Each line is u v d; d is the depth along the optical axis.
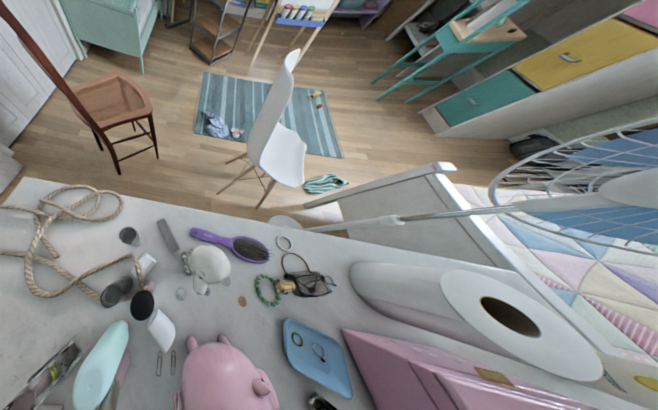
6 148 1.233
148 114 0.922
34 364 0.263
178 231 0.365
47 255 0.320
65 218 0.342
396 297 0.306
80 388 0.171
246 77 2.061
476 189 0.882
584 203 0.494
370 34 2.615
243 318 0.311
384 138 1.782
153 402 0.258
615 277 0.761
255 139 0.808
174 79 1.907
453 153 1.737
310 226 1.296
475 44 1.665
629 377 0.314
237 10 2.614
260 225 0.393
